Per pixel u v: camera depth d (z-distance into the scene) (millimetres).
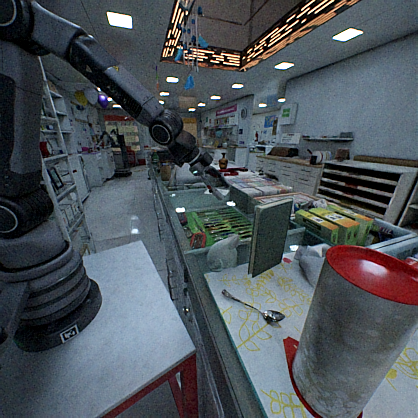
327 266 204
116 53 2308
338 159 2200
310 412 249
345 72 2461
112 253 803
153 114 348
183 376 463
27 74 307
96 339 464
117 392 368
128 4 1445
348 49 2193
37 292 402
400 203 1749
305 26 1732
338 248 229
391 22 1670
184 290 688
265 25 2955
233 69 2856
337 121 2640
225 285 464
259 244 452
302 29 1775
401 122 1996
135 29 1786
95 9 1503
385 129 2134
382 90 2116
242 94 4586
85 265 728
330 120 2735
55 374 396
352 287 174
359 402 213
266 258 492
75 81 3503
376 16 1587
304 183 2700
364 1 1410
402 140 2007
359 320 176
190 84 1213
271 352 321
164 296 588
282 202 446
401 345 173
